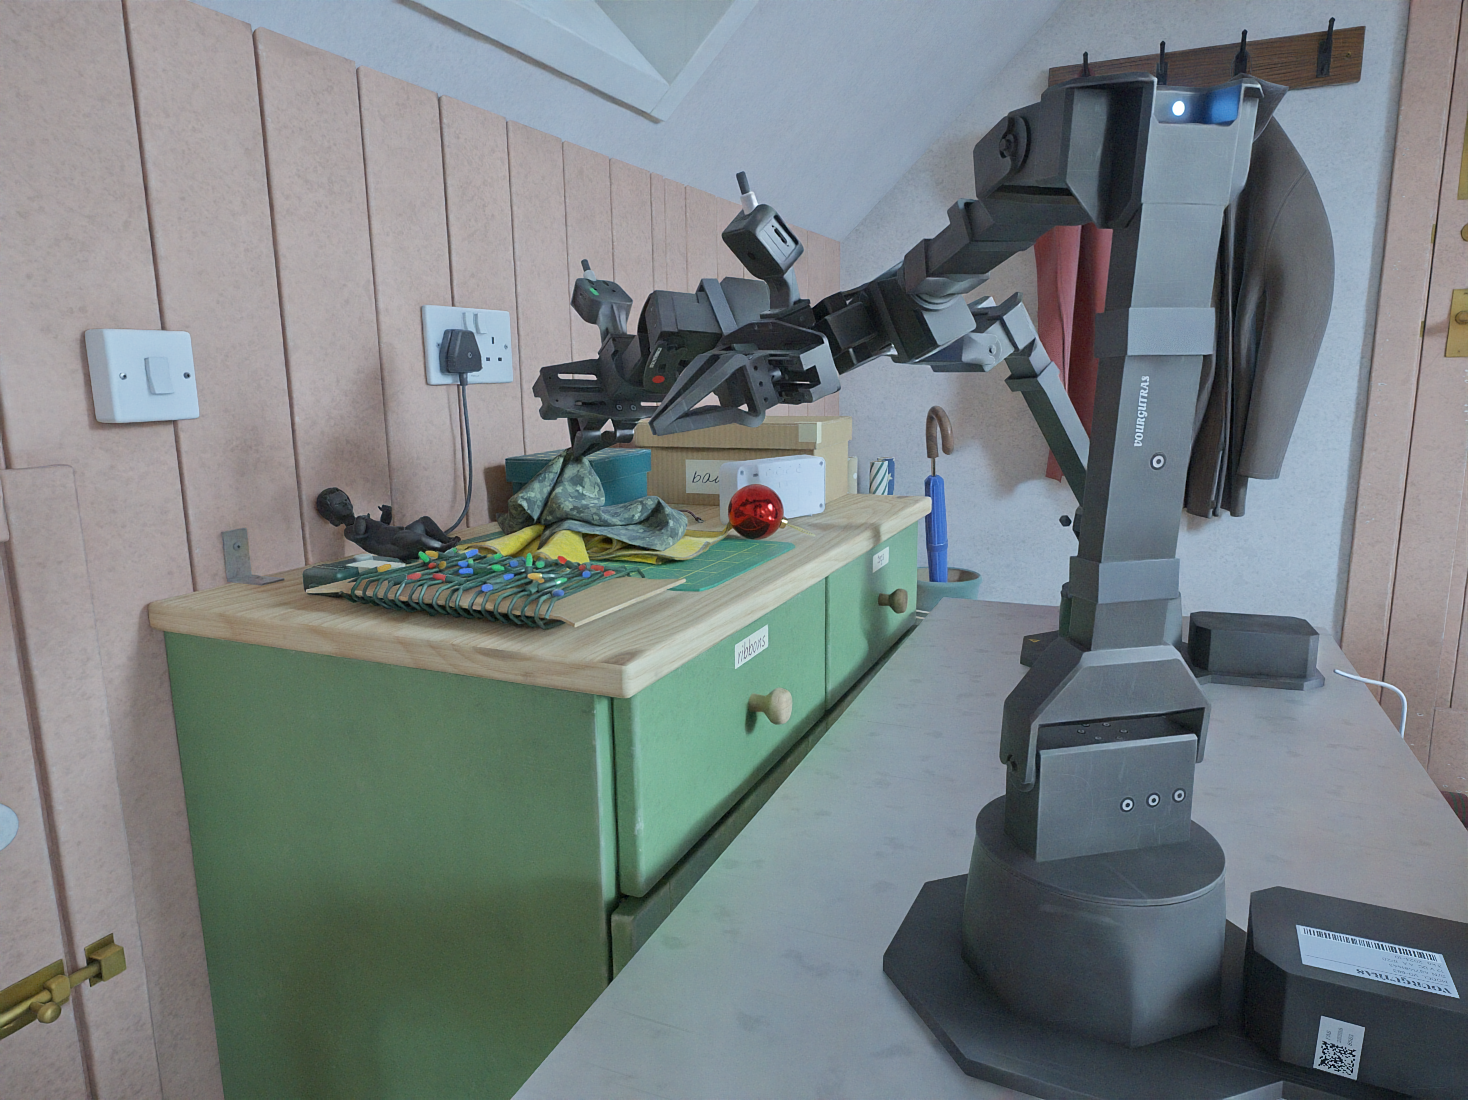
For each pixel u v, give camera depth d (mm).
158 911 834
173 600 804
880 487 2281
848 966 529
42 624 718
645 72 1294
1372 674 2073
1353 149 1939
